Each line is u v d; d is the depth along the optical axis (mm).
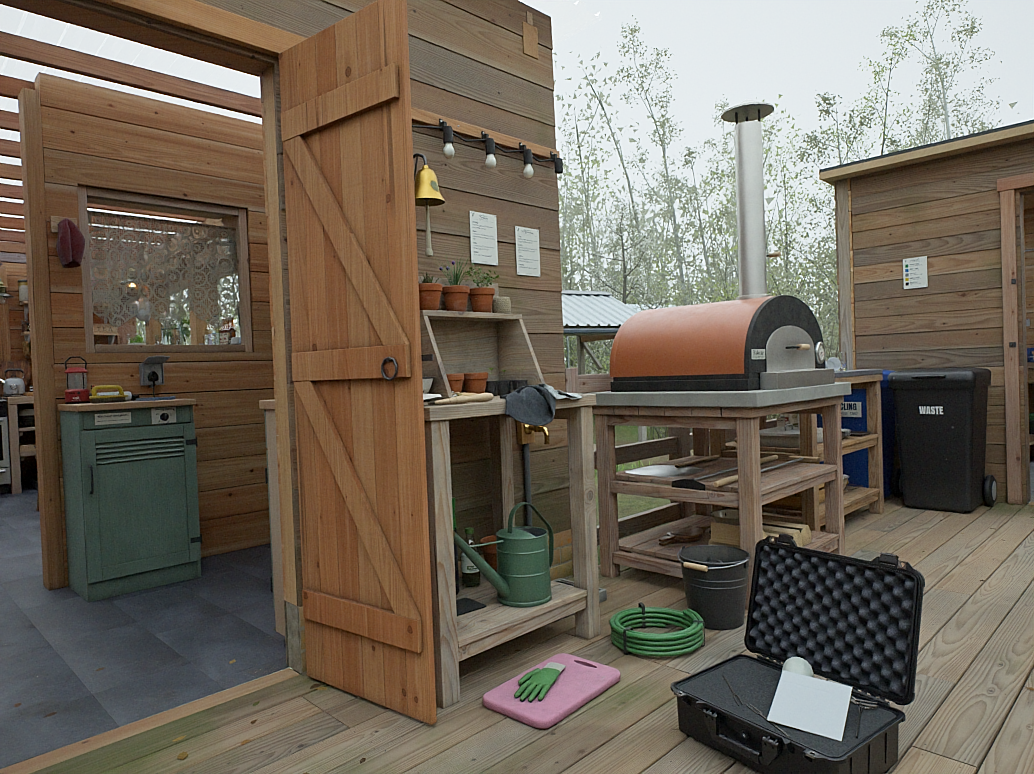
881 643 1709
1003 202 4339
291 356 2236
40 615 2949
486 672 2218
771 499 2771
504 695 1994
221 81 3553
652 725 1851
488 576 2252
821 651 1843
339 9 2383
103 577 3126
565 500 3179
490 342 2771
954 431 4131
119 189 3552
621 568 3309
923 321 4714
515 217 2973
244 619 2800
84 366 3428
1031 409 6310
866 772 1529
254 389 4056
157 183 3679
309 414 2125
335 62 2009
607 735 1809
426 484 1873
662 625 2532
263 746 1821
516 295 2972
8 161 4428
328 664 2142
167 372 3702
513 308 2956
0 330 6882
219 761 1757
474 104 2817
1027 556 3246
